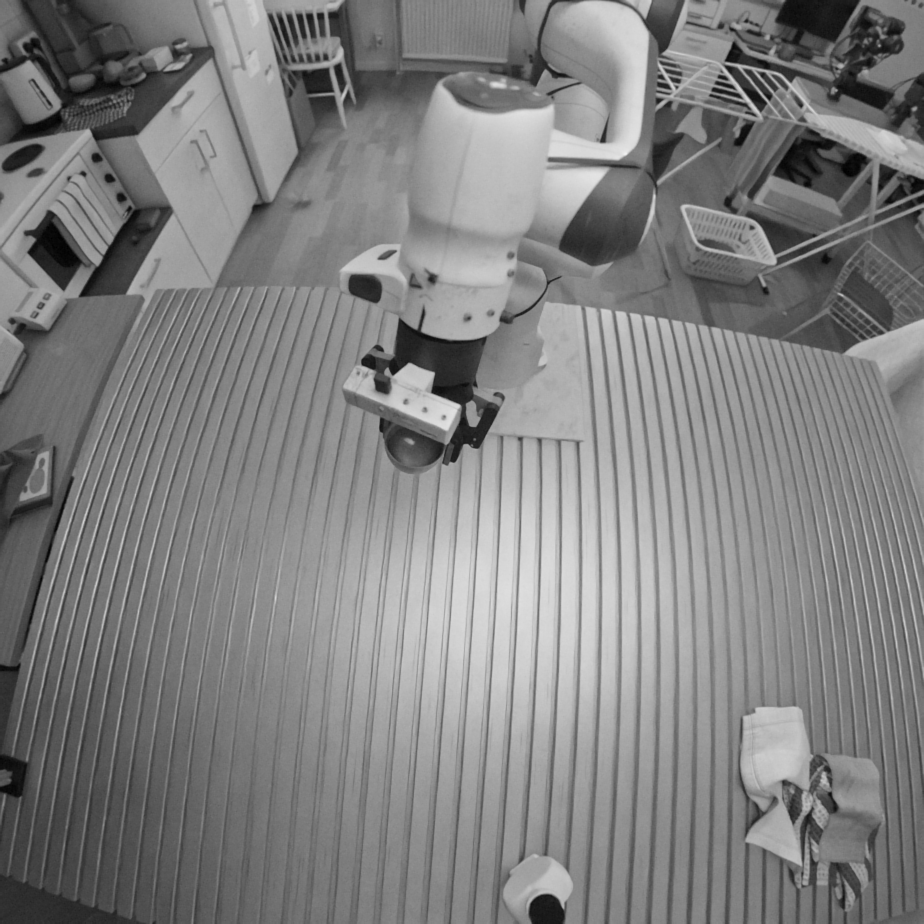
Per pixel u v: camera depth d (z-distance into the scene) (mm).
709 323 1980
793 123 1278
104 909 460
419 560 722
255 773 581
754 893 506
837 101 1553
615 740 624
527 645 673
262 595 685
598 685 656
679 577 722
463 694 651
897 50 1177
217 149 1620
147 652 631
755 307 2055
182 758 570
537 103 226
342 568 722
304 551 730
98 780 540
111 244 1320
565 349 886
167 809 544
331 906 506
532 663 673
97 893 473
